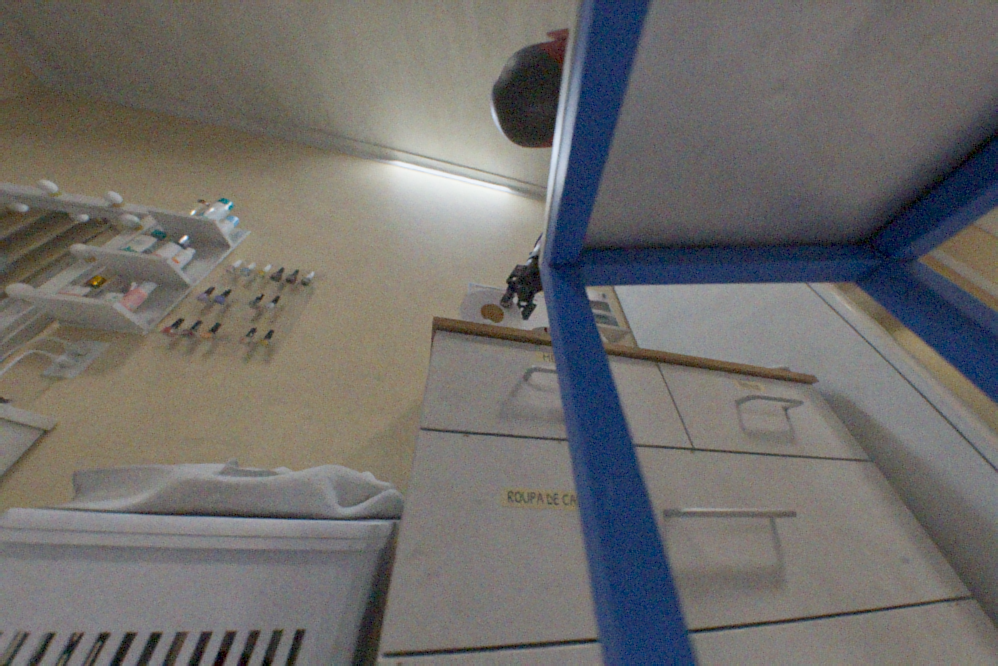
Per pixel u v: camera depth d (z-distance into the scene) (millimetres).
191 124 1521
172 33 1306
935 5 131
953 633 329
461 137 1681
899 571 365
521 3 1222
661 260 250
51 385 642
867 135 181
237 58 1386
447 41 1332
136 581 270
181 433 647
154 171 1203
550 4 1222
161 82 1464
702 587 301
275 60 1394
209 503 327
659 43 149
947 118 170
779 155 194
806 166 199
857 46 146
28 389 626
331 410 759
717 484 384
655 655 100
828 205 224
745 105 171
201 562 288
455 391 380
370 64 1406
